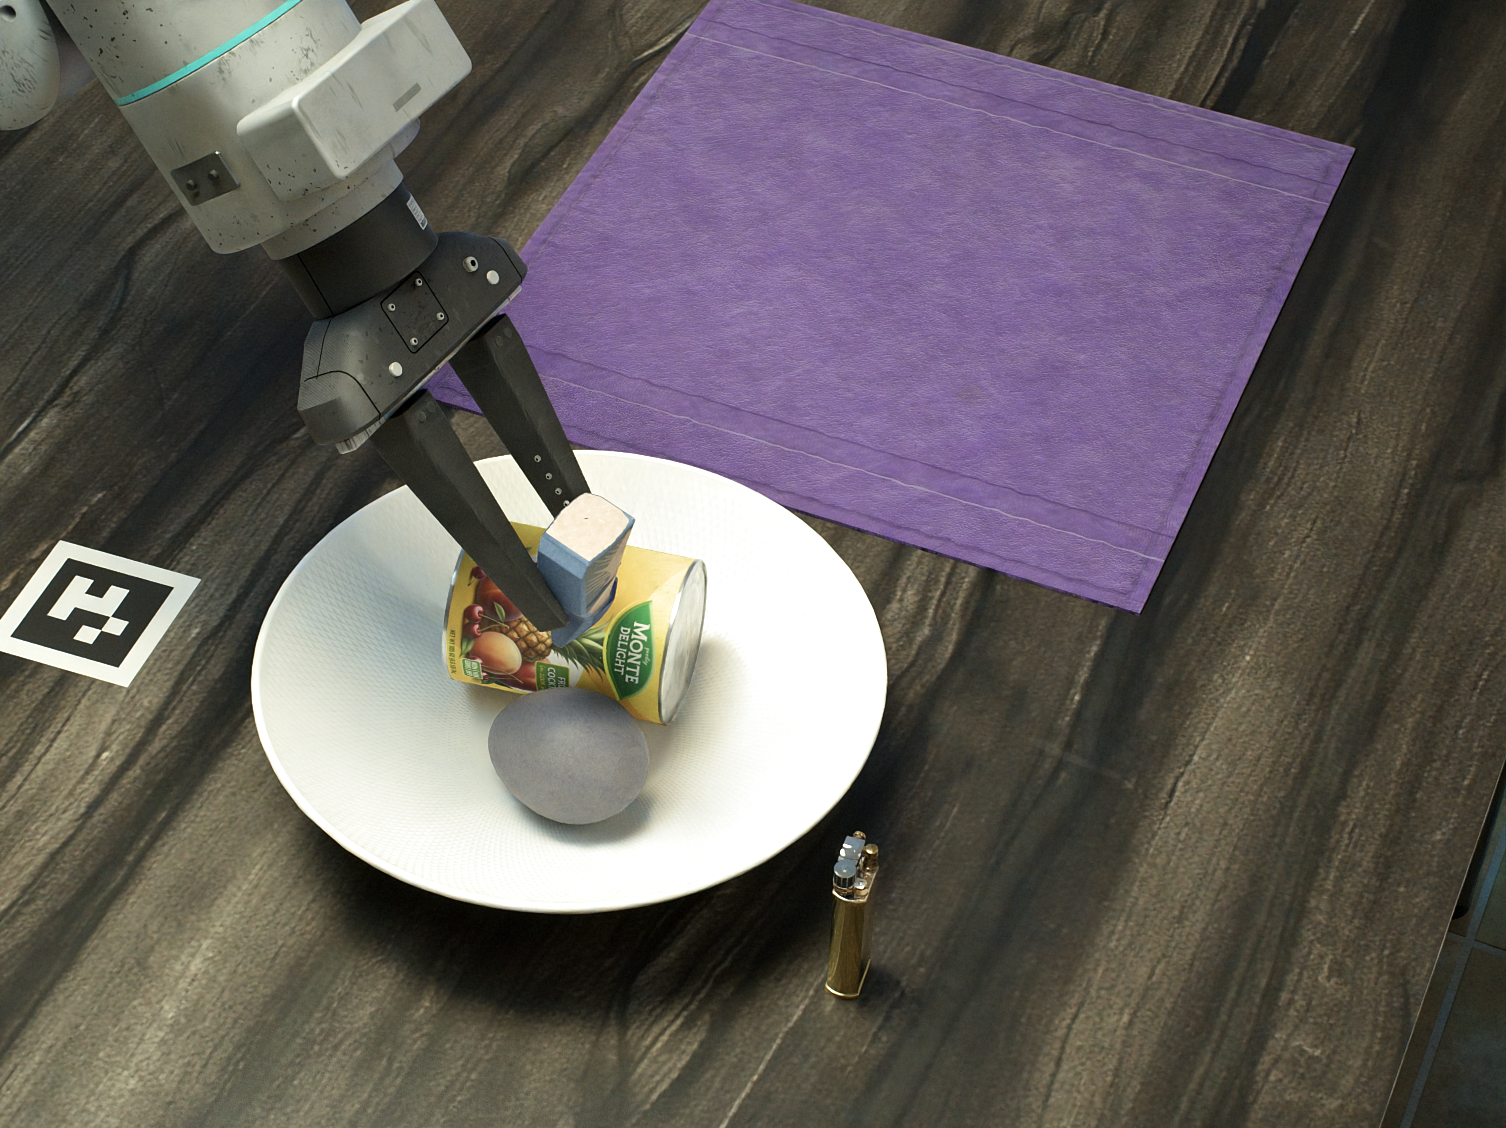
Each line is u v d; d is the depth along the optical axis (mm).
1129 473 1552
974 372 1603
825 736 1361
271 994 1307
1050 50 1816
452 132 1742
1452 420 1591
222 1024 1295
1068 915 1350
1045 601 1488
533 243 1669
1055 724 1431
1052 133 1753
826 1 1845
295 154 1160
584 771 1315
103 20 1165
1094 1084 1286
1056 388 1596
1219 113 1772
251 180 1184
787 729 1378
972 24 1832
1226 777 1411
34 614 1462
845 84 1781
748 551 1437
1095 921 1348
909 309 1638
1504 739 1432
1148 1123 1273
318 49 1182
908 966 1328
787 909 1348
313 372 1221
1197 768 1414
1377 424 1587
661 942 1333
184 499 1522
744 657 1416
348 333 1214
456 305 1251
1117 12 1846
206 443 1551
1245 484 1552
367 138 1170
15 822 1371
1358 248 1691
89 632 1455
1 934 1326
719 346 1612
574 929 1337
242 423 1563
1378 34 1837
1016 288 1654
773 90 1775
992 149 1741
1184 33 1832
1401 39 1834
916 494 1536
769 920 1343
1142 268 1669
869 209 1699
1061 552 1509
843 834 1380
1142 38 1827
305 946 1326
